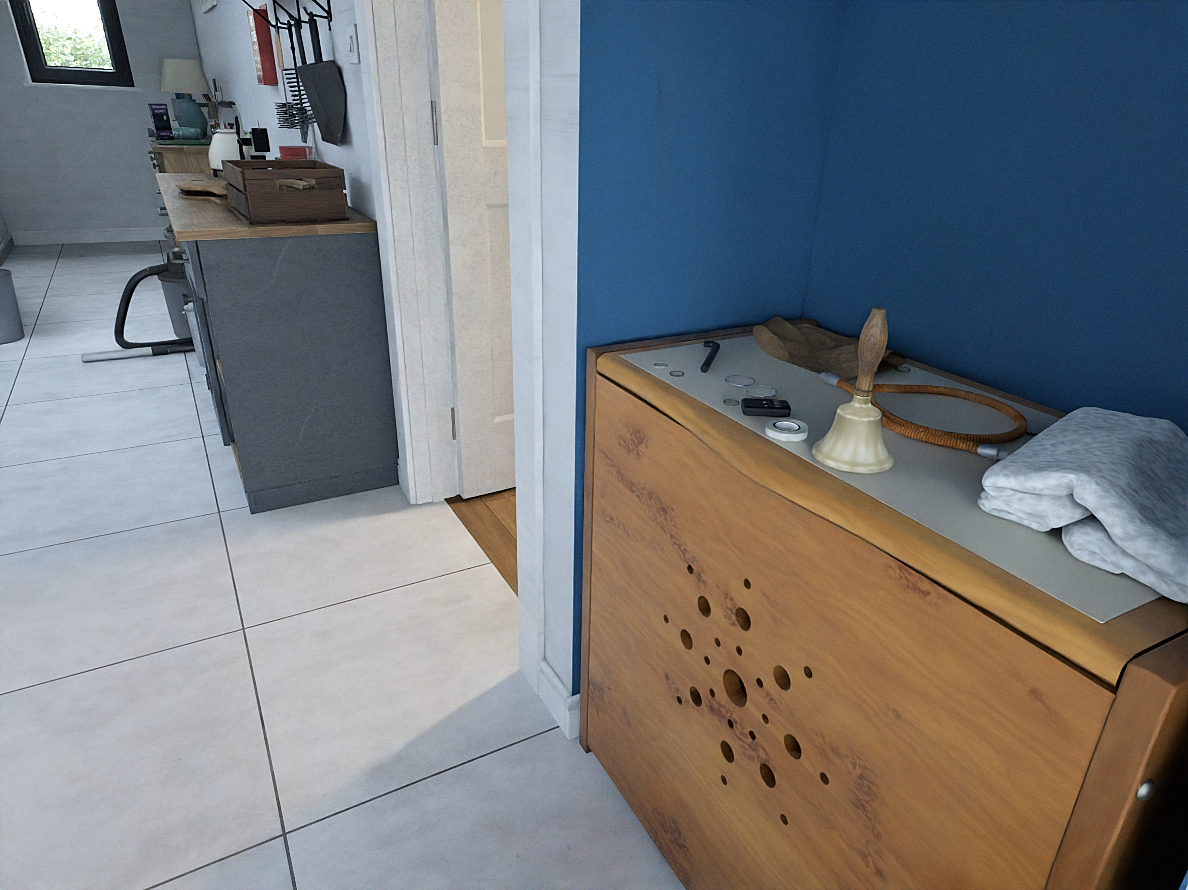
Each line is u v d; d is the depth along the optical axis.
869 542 0.712
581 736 1.454
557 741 1.477
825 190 1.282
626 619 1.199
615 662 1.264
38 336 3.699
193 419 2.848
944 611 0.657
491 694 1.587
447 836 1.287
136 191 5.834
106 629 1.754
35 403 2.948
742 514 0.883
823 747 0.832
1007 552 0.651
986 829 0.663
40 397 3.004
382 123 1.875
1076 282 0.959
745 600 0.909
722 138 1.162
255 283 2.005
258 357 2.076
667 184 1.146
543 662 1.538
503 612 1.836
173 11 5.556
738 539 0.899
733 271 1.267
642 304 1.204
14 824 1.302
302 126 2.599
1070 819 0.591
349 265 2.100
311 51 2.425
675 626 1.067
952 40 1.046
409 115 1.882
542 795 1.364
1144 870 0.628
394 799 1.351
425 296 2.067
